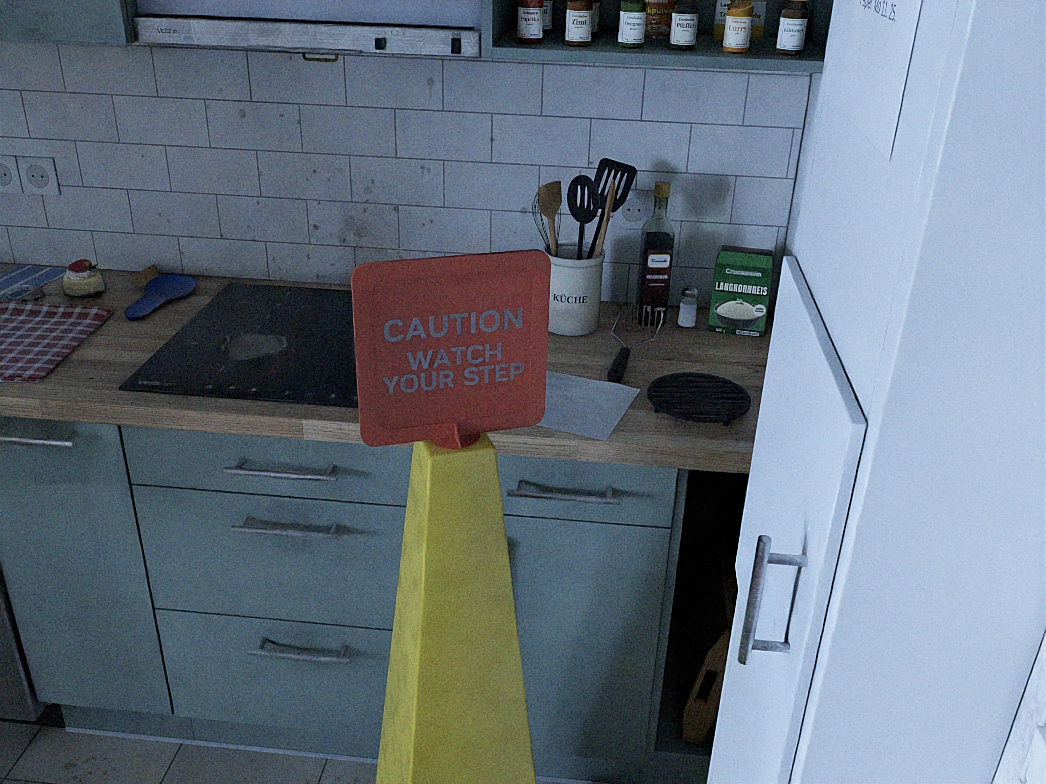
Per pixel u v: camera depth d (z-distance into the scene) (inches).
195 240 84.91
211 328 75.60
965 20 22.52
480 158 78.99
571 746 76.82
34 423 67.98
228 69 77.83
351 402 65.38
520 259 48.15
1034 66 22.56
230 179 82.03
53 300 80.38
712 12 71.45
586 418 64.70
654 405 65.54
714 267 81.13
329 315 78.53
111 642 76.87
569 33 64.36
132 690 79.09
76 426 67.73
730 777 48.52
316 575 71.58
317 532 69.76
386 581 71.15
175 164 81.93
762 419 43.63
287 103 78.58
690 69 74.17
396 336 48.09
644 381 69.97
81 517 71.40
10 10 64.56
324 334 75.17
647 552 67.55
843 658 31.04
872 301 28.73
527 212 80.64
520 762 59.15
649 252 75.89
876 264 28.59
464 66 75.81
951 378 26.30
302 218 82.95
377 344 47.96
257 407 64.92
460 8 63.42
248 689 77.66
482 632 54.78
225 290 82.73
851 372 30.57
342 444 66.11
